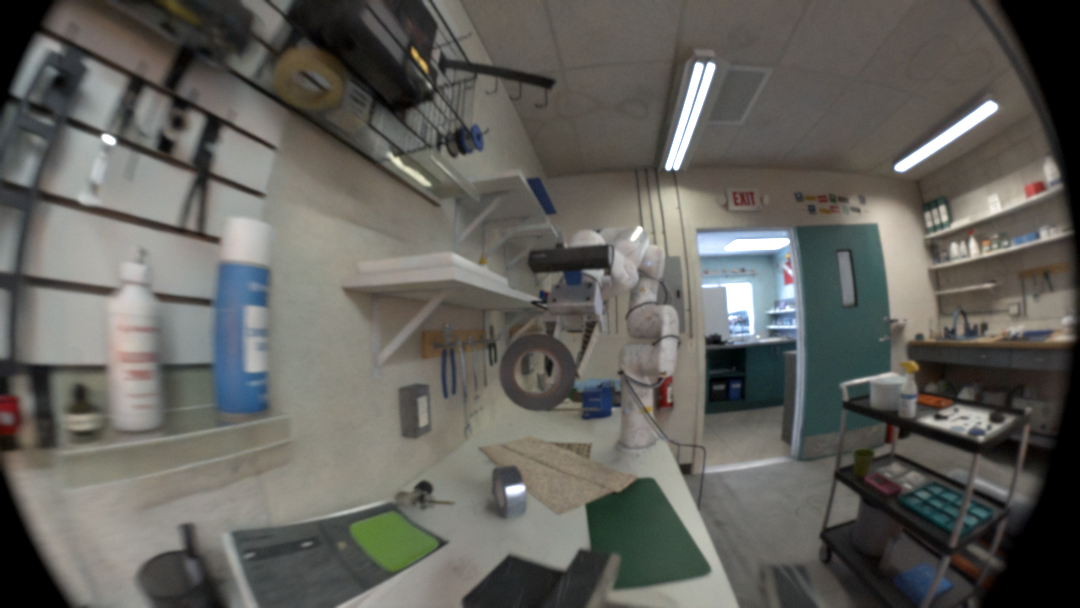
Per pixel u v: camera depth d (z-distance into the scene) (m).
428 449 0.732
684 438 2.185
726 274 5.753
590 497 0.564
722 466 2.122
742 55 1.105
